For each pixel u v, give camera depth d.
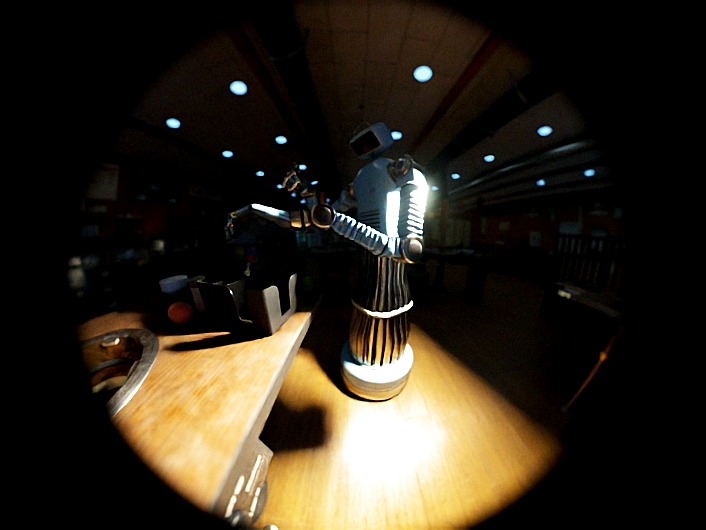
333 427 0.537
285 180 0.482
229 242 3.817
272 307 0.276
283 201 6.316
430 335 1.297
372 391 0.668
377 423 0.558
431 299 2.144
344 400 0.704
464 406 0.559
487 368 0.778
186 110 0.707
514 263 4.092
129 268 0.953
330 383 0.825
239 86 0.736
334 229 0.390
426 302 2.048
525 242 3.586
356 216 8.164
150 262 1.307
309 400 0.688
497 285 2.626
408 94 1.051
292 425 0.521
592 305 0.230
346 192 0.778
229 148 1.789
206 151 1.632
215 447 0.063
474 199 4.609
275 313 0.287
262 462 0.095
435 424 0.503
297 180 0.487
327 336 1.335
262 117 1.315
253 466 0.079
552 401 0.318
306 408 0.633
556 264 1.075
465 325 1.383
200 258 2.419
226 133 1.404
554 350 0.656
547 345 0.746
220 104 0.867
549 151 0.910
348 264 4.522
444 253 2.058
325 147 1.848
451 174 3.029
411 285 2.030
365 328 0.693
